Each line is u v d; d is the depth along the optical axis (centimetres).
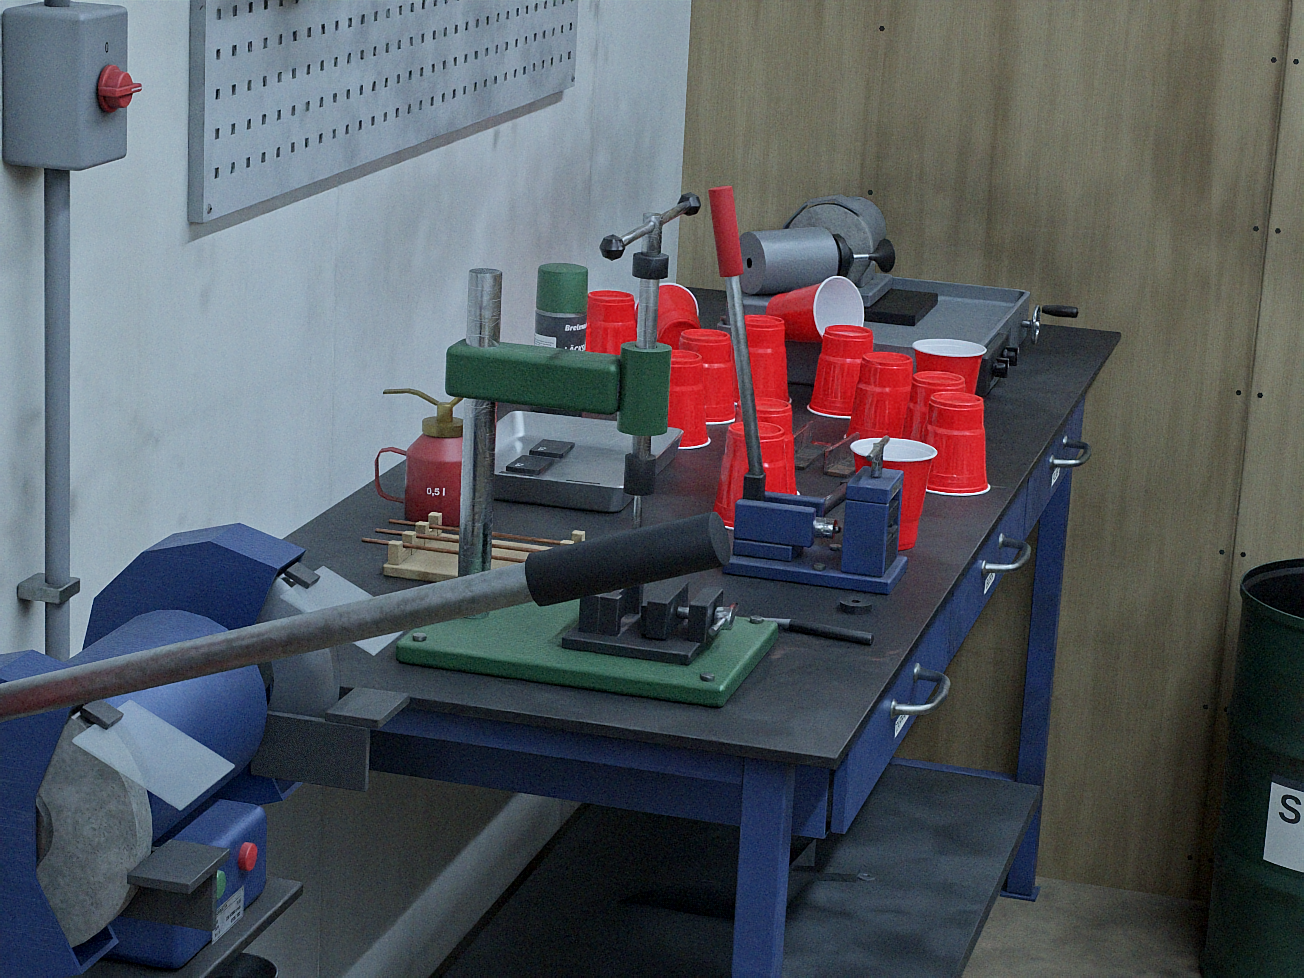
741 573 311.7
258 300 304.0
